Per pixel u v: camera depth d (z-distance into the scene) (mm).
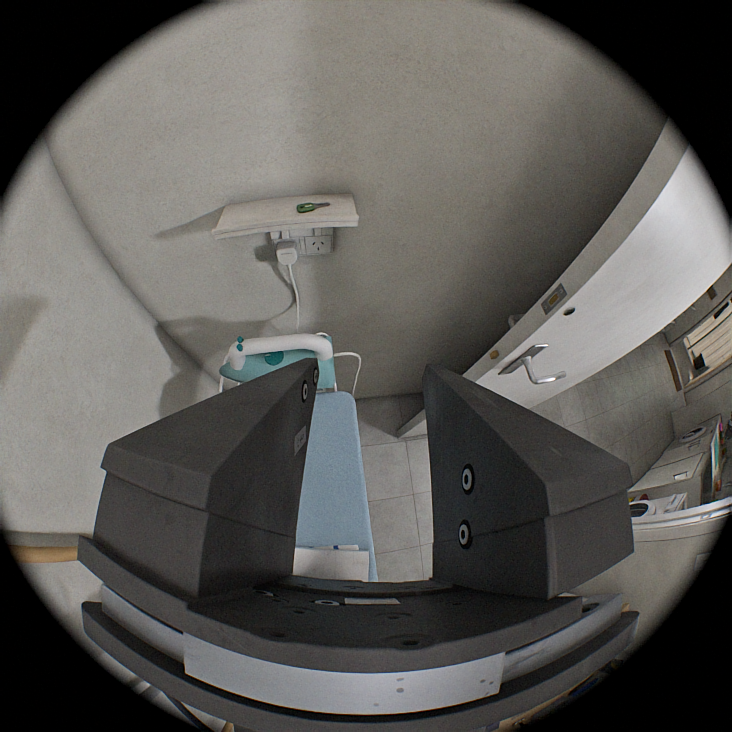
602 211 373
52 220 161
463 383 87
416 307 735
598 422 1566
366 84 208
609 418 1590
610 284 267
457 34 114
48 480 166
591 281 262
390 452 1392
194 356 817
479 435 58
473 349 1054
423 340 929
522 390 827
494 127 260
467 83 194
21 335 142
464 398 71
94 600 135
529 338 416
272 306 650
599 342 500
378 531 1213
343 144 300
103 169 189
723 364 981
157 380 595
